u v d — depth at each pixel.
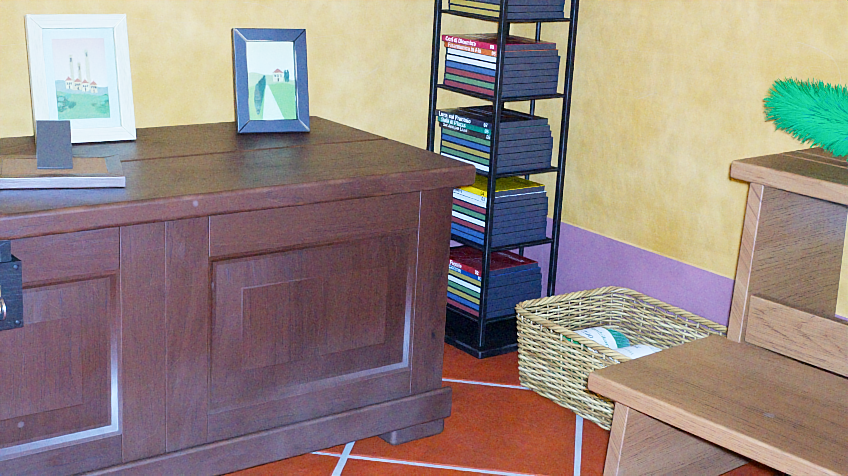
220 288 1.467
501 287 2.064
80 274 1.348
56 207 1.291
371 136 1.766
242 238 1.460
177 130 1.734
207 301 1.452
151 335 1.418
